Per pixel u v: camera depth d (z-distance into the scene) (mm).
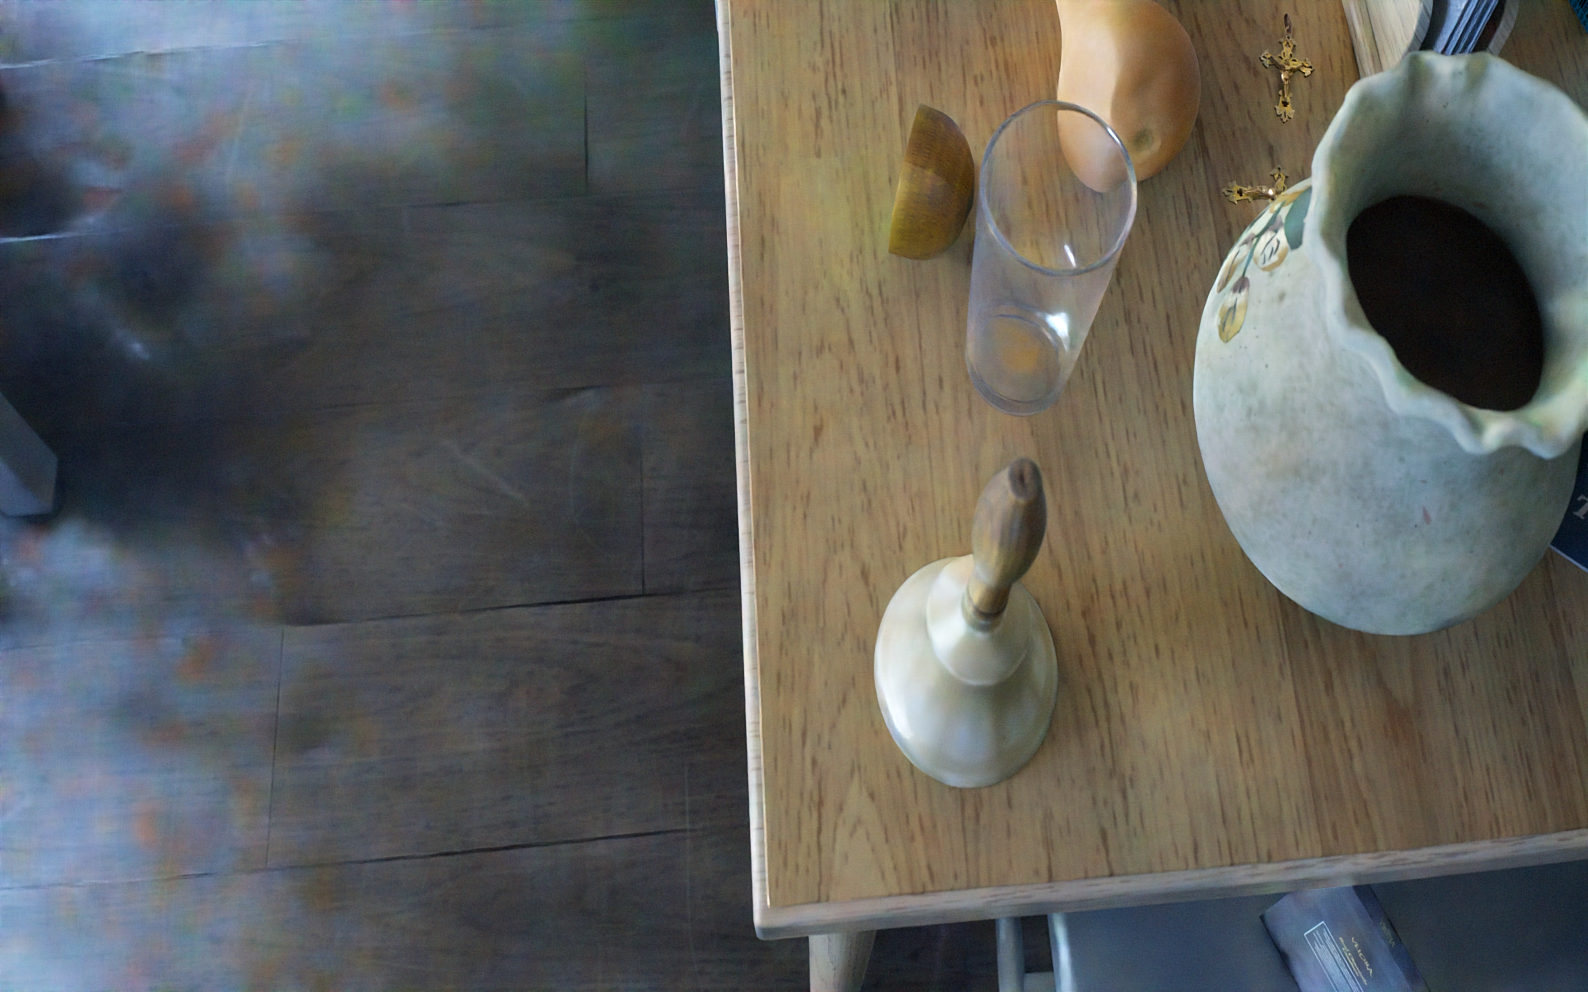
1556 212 502
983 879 569
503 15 1626
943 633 544
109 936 1281
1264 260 547
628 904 1297
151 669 1365
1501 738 590
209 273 1509
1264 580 612
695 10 1632
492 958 1280
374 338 1486
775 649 599
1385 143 505
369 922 1289
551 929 1289
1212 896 587
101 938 1280
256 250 1519
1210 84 698
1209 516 622
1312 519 522
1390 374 459
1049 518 621
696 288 1511
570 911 1294
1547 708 595
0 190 1542
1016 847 573
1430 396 455
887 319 653
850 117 689
